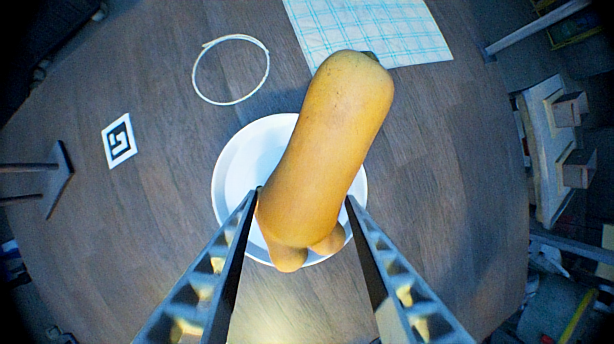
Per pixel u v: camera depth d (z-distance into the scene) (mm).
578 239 1773
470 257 368
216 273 303
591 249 409
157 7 256
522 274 415
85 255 261
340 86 84
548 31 1387
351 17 305
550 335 475
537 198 535
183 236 293
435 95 334
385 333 62
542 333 521
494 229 375
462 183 351
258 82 295
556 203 514
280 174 112
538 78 1383
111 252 272
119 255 275
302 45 298
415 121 330
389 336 59
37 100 217
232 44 285
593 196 1624
